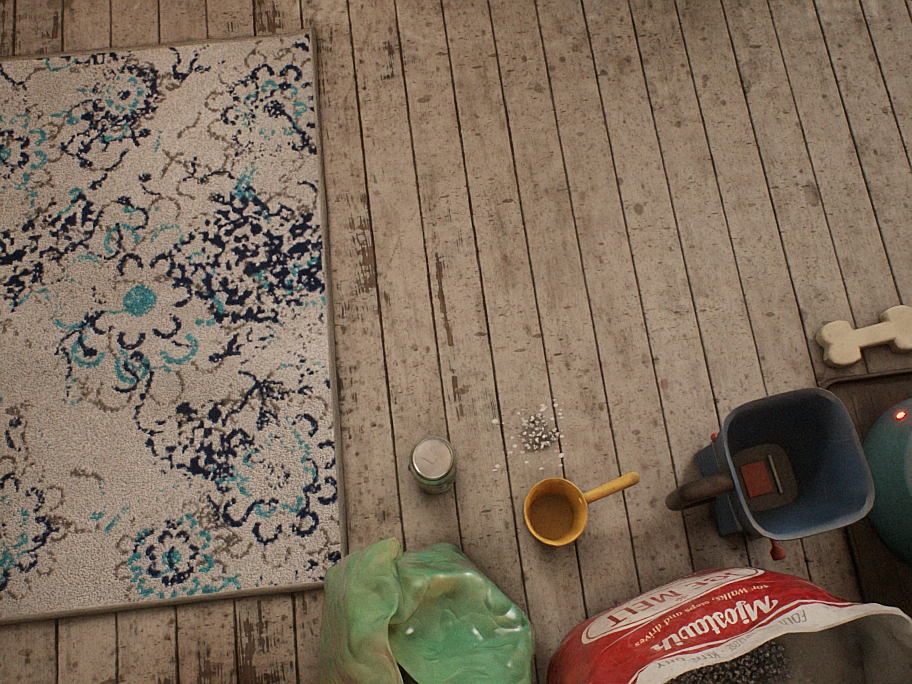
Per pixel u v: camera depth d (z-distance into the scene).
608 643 0.953
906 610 1.198
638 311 1.326
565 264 1.346
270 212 1.355
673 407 1.282
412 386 1.285
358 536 1.221
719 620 0.894
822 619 0.830
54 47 1.446
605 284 1.338
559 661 1.050
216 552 1.203
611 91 1.438
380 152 1.398
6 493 1.223
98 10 1.468
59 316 1.299
